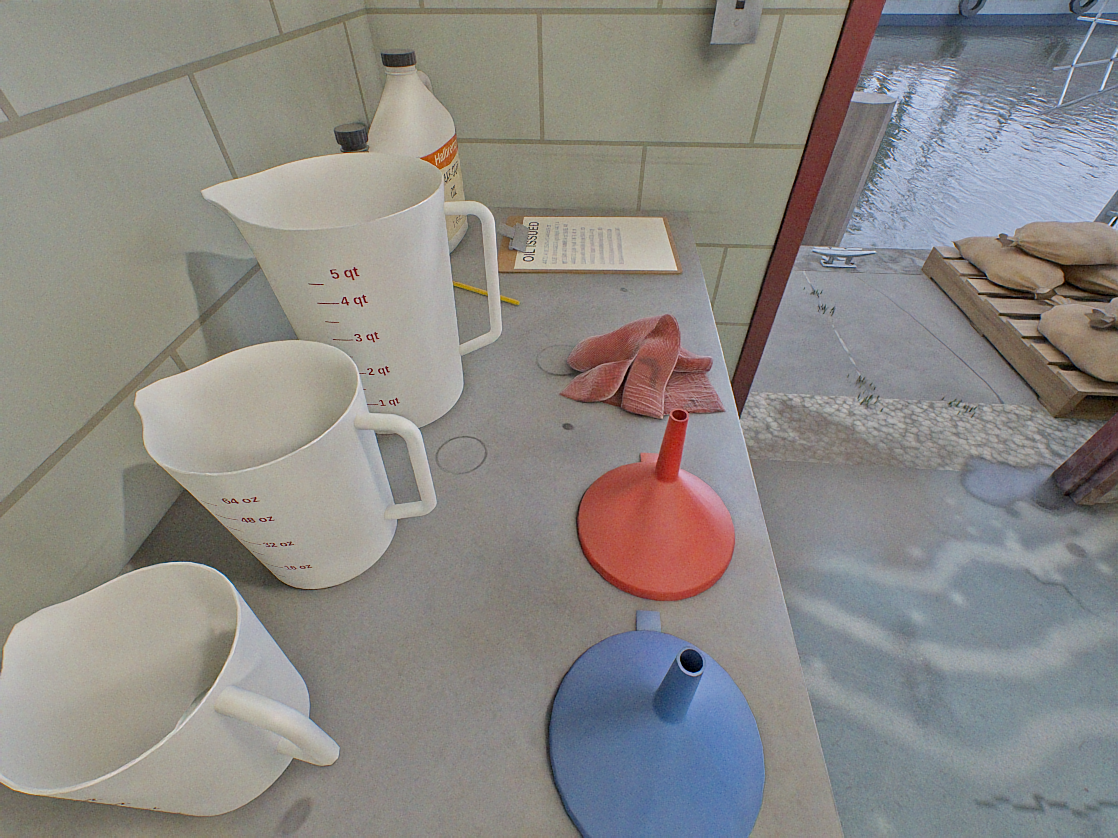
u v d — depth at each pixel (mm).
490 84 919
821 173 965
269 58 622
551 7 835
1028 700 1167
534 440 571
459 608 430
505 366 668
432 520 494
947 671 1213
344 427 354
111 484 445
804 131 929
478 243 931
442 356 549
